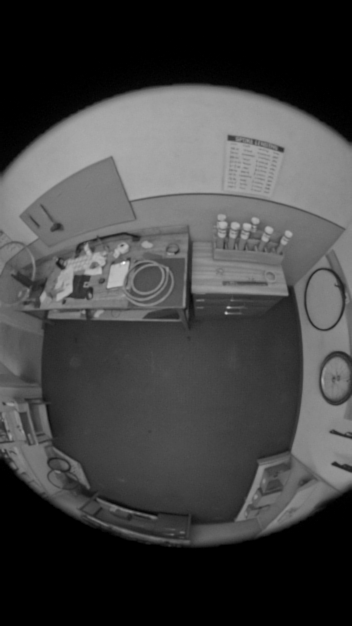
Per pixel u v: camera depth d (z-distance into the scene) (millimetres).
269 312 1774
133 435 1396
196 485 1091
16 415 721
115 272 992
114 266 1009
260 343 1672
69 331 1841
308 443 883
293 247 1095
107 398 1552
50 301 970
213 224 992
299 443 1034
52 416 1410
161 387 1587
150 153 431
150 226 1010
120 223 943
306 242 989
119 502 811
